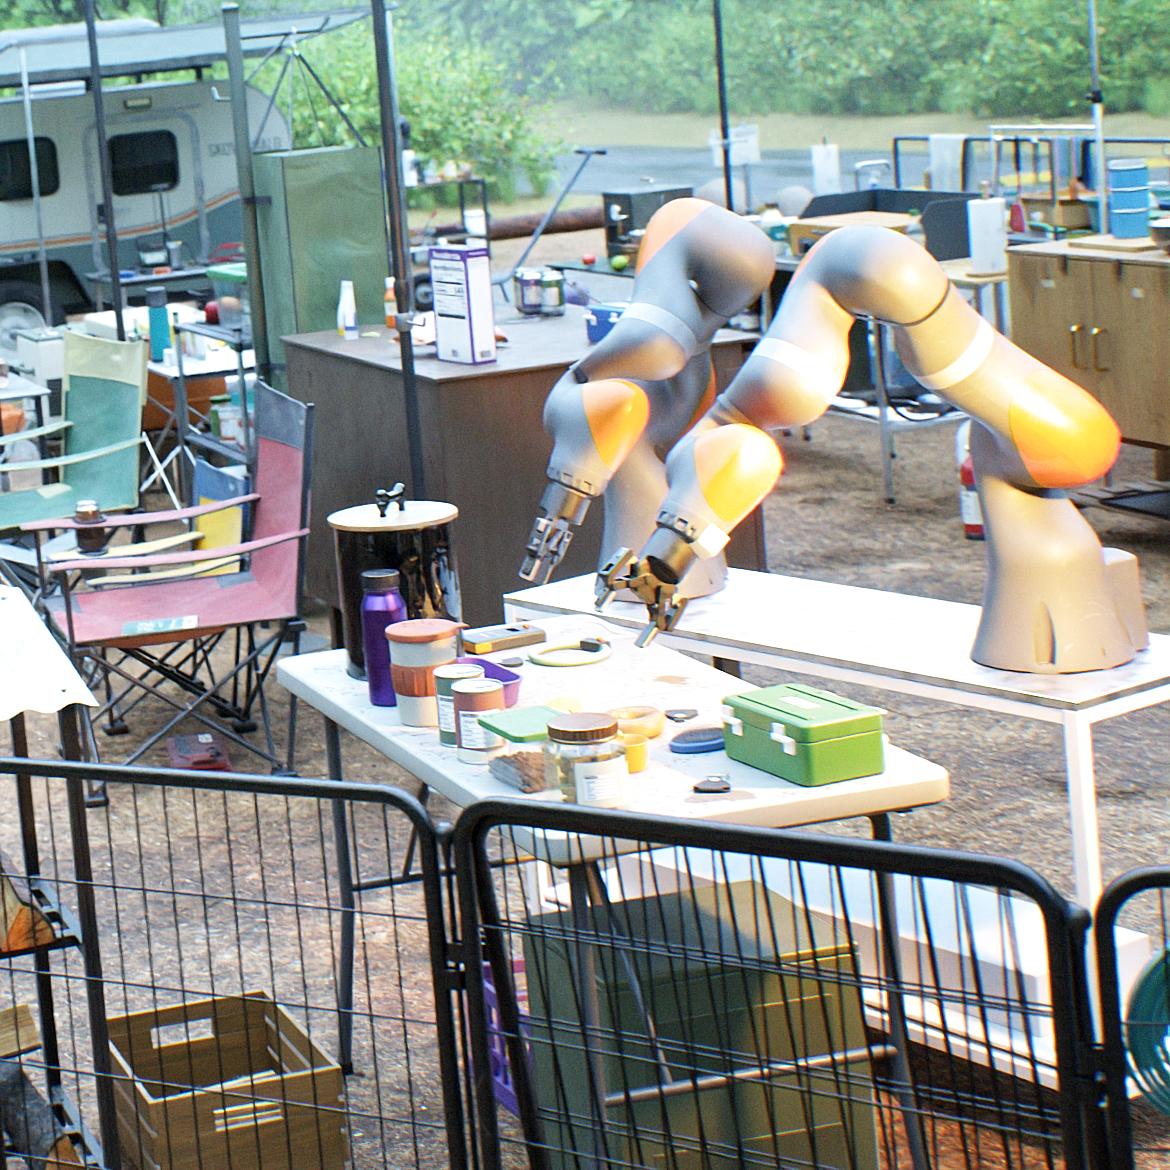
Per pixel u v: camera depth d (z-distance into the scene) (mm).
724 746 3982
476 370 6586
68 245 15305
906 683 4351
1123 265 7967
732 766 3893
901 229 9484
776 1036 4017
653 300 4635
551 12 40115
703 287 4729
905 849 2656
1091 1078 2585
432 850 2999
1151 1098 2608
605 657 4578
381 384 6944
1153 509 8268
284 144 15550
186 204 15444
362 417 7125
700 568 5001
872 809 3746
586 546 6672
